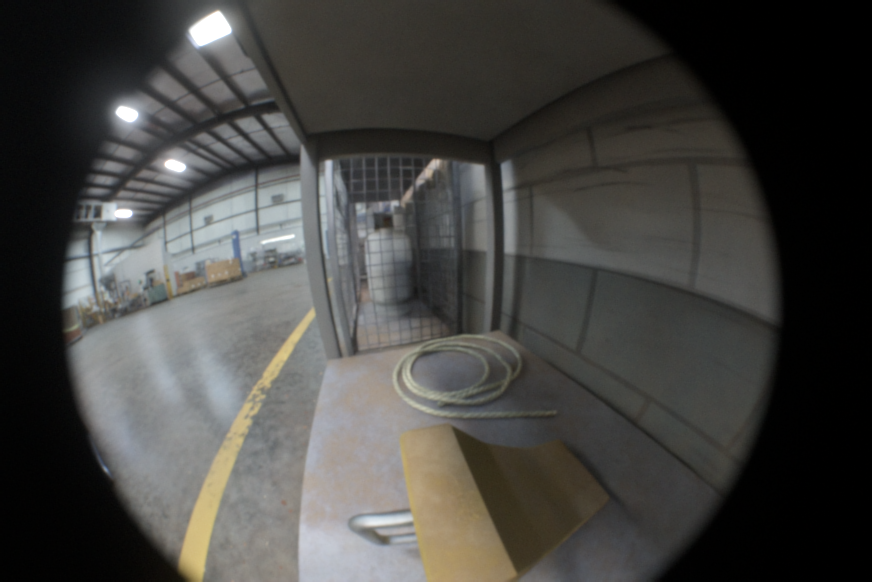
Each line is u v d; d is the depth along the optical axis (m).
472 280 0.865
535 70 0.134
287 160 9.637
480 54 0.127
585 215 0.311
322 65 0.125
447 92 0.224
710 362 0.086
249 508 0.183
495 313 0.597
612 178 0.223
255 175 9.207
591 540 0.068
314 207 0.380
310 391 0.603
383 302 1.253
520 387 0.356
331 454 0.230
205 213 8.554
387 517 0.078
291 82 0.136
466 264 0.897
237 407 0.463
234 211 9.524
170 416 0.294
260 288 3.024
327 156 0.361
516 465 0.142
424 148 0.415
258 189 9.716
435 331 1.043
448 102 0.254
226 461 0.266
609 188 0.237
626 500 0.089
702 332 0.107
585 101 0.157
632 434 0.173
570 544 0.077
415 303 1.540
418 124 0.335
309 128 0.277
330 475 0.195
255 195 9.702
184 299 3.228
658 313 0.190
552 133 0.256
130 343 0.649
